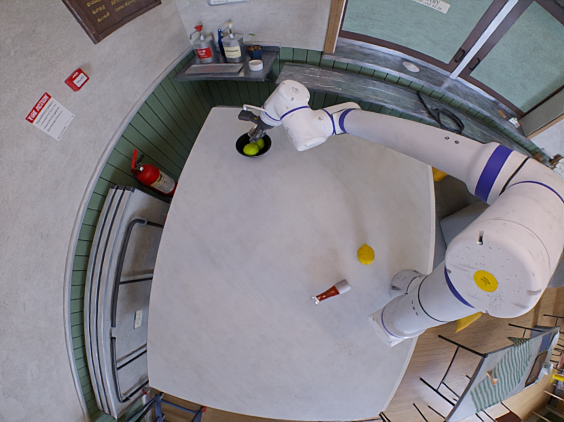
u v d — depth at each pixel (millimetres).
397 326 444
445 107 1035
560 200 88
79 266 702
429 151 296
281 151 951
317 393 658
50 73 273
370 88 1038
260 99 1630
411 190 910
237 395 649
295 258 828
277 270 815
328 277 808
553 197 93
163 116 1124
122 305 841
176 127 1314
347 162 941
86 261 754
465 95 961
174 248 830
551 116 566
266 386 670
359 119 442
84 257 740
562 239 75
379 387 655
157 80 892
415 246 840
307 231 856
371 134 422
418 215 878
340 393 655
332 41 892
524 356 583
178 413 1094
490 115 943
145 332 1047
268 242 843
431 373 1236
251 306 775
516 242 91
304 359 712
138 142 991
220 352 714
